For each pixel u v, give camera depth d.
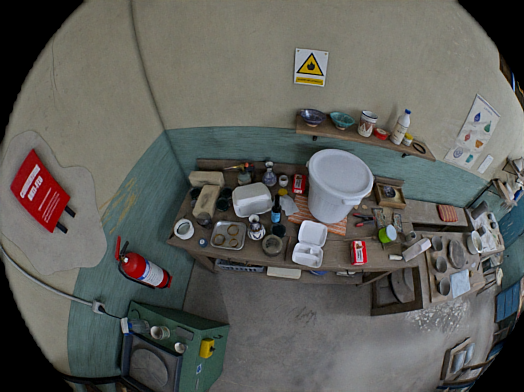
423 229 1.516
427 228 1.490
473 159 0.732
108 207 0.651
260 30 0.531
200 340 0.673
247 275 1.492
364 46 0.507
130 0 0.236
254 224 0.856
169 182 1.213
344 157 0.887
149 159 0.947
